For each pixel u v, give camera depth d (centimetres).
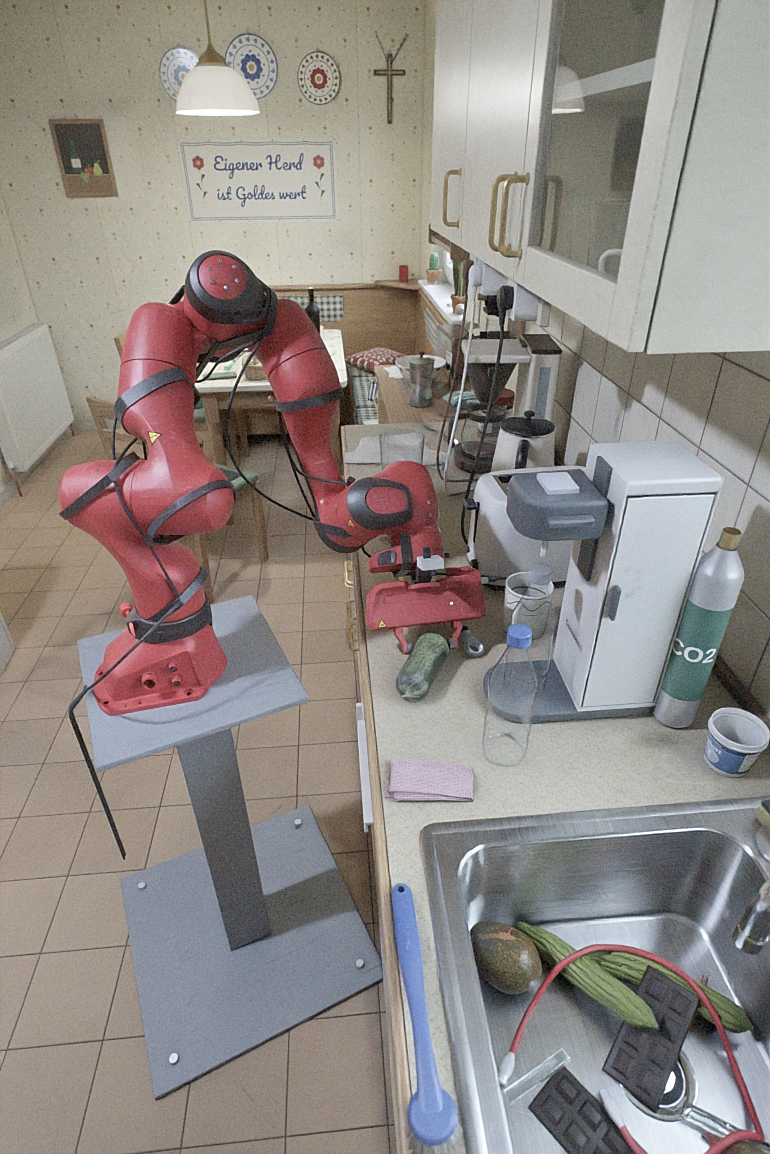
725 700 101.0
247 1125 128.7
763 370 92.4
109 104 362.4
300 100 368.9
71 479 92.9
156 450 92.3
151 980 150.2
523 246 95.4
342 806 191.7
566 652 99.4
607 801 85.4
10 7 337.2
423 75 367.6
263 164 383.5
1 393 344.6
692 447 111.8
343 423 425.7
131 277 410.5
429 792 85.1
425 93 366.7
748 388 96.0
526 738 94.7
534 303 111.6
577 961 81.0
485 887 83.6
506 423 142.8
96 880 172.6
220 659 113.4
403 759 89.8
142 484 91.5
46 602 281.2
